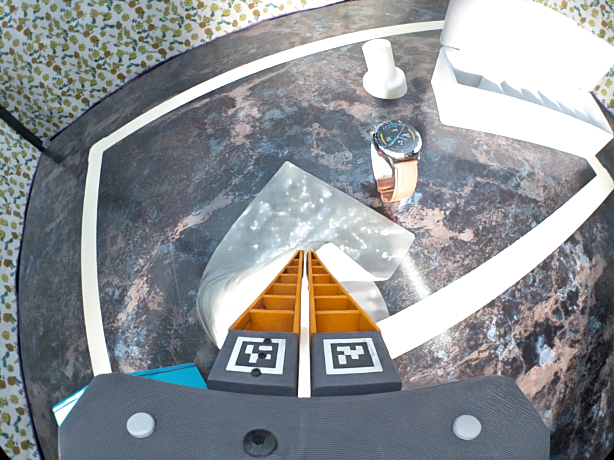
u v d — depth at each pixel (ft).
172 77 1.482
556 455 0.426
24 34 0.752
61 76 1.206
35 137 1.382
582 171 0.872
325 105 1.164
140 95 1.466
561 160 0.912
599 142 0.757
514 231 0.822
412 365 0.705
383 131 0.731
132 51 1.413
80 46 1.120
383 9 1.590
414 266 0.830
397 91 1.109
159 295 0.889
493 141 0.992
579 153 0.887
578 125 0.746
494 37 0.826
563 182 0.867
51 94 1.240
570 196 0.835
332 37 1.432
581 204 0.809
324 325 0.289
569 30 0.583
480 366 0.663
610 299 0.617
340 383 0.175
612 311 0.594
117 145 1.282
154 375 0.522
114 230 1.036
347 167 1.011
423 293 0.791
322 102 1.174
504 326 0.699
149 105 1.387
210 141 1.160
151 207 1.055
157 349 0.805
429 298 0.781
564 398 0.525
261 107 1.209
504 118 0.902
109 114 1.455
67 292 0.938
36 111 1.269
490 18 0.744
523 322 0.689
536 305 0.700
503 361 0.652
